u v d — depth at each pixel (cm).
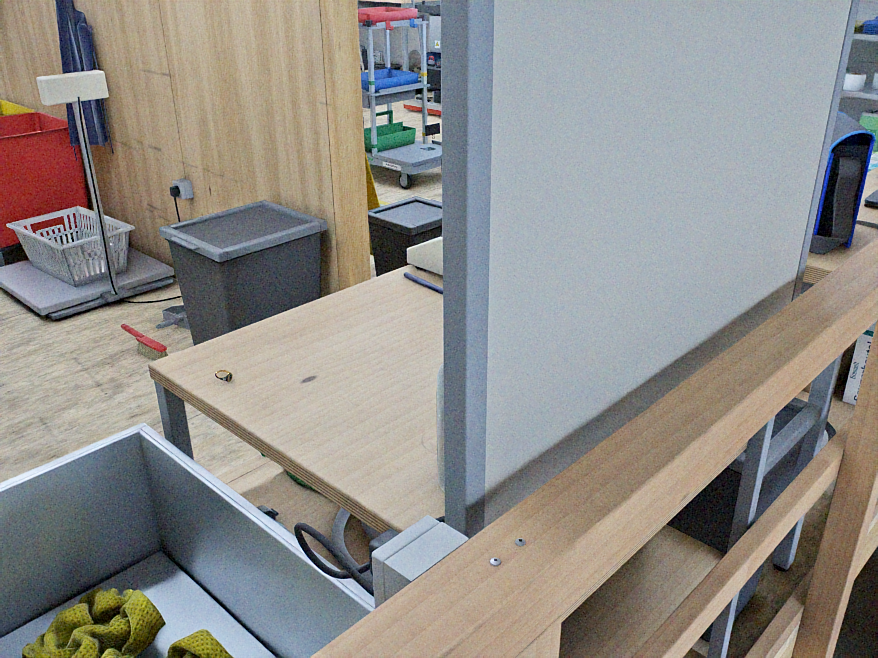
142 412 266.5
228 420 101.9
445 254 64.3
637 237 82.1
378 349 117.8
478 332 66.7
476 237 62.7
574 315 77.6
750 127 94.1
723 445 86.4
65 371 292.2
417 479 89.6
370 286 139.0
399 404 103.9
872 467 159.9
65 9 342.2
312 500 123.6
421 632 58.3
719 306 103.6
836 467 163.0
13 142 361.9
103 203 399.0
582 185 71.8
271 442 96.3
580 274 76.1
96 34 346.4
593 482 74.2
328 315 128.5
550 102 64.8
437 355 116.0
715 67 83.4
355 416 101.4
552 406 79.8
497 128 61.0
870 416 156.8
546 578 64.5
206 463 240.4
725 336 108.3
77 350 307.0
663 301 91.0
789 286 121.3
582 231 74.1
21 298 338.0
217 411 103.3
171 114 324.1
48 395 276.9
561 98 65.7
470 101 57.6
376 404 104.0
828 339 104.1
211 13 281.9
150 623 104.2
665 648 118.1
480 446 72.1
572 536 67.5
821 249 169.9
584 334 80.1
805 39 98.1
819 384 175.3
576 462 77.0
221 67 288.5
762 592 191.7
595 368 84.0
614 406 90.0
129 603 105.4
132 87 339.4
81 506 112.1
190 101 310.7
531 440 78.8
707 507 163.3
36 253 355.0
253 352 117.2
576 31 64.5
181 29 298.6
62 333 320.3
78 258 374.3
